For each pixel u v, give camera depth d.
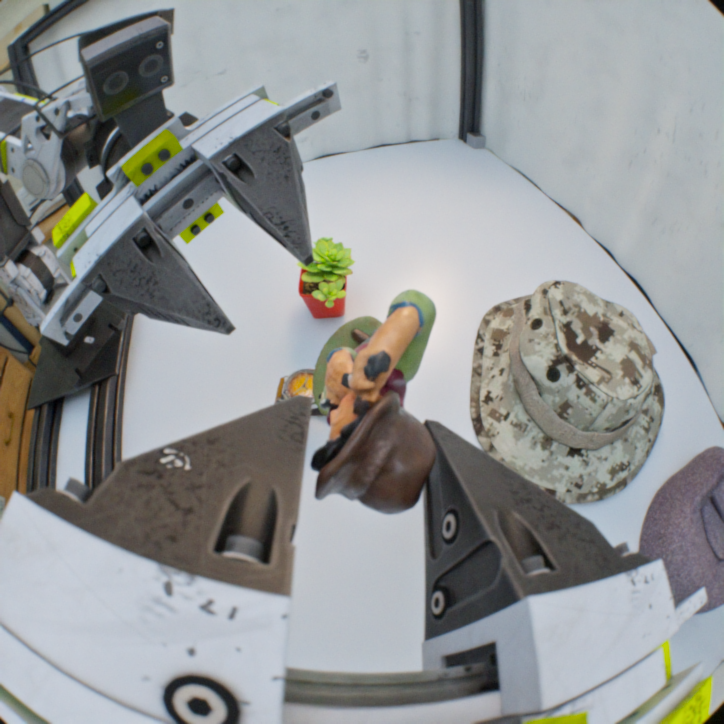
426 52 0.565
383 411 0.071
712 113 0.147
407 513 0.318
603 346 0.287
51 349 0.423
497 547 0.050
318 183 0.675
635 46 0.194
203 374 0.432
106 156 0.138
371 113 0.690
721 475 0.177
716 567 0.144
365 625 0.258
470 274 0.485
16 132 0.127
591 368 0.276
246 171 0.129
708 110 0.150
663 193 0.321
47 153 0.139
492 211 0.573
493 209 0.577
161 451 0.054
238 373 0.427
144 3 0.280
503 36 0.452
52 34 0.205
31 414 0.734
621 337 0.278
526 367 0.319
